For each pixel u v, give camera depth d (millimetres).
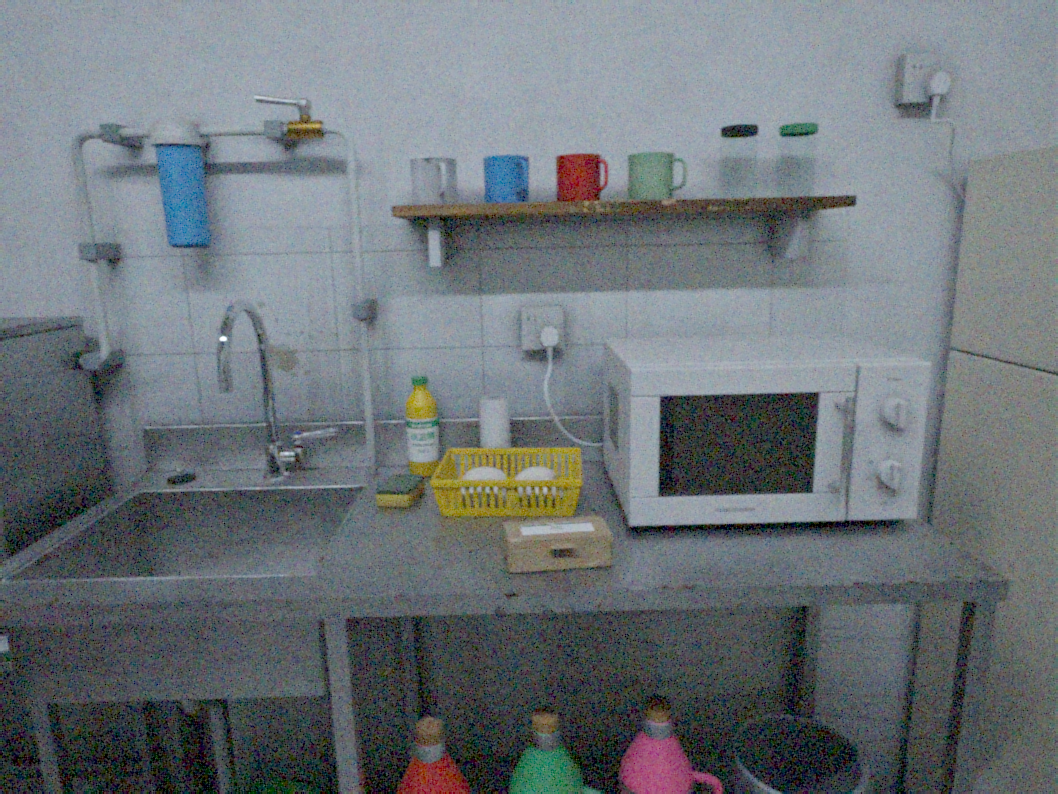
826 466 1117
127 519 1355
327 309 1468
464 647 1637
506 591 962
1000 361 1309
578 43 1368
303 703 1663
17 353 1231
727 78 1384
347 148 1326
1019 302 1250
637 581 982
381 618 1619
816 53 1376
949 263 1463
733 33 1367
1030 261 1220
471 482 1202
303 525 1423
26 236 1433
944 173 1425
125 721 1669
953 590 963
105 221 1429
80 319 1410
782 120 1401
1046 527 1198
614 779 1572
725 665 1653
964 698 1011
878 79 1387
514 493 1210
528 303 1470
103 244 1381
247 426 1501
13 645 1044
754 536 1122
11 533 1206
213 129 1315
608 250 1449
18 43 1358
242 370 1494
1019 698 1274
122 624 1039
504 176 1291
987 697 1362
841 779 1367
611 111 1394
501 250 1447
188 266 1447
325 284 1458
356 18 1354
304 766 1699
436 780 1140
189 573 1442
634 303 1472
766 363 1107
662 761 1178
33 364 1271
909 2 1358
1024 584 1254
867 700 1677
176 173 1303
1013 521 1278
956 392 1436
